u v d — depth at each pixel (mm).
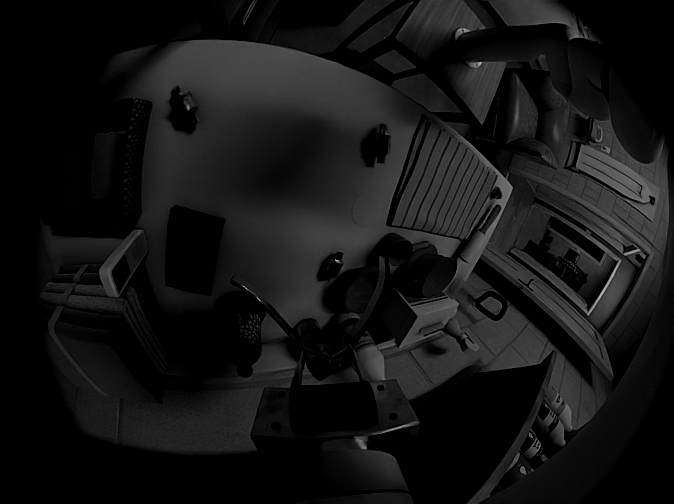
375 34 645
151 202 174
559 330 1095
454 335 555
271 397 126
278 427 97
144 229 184
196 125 158
